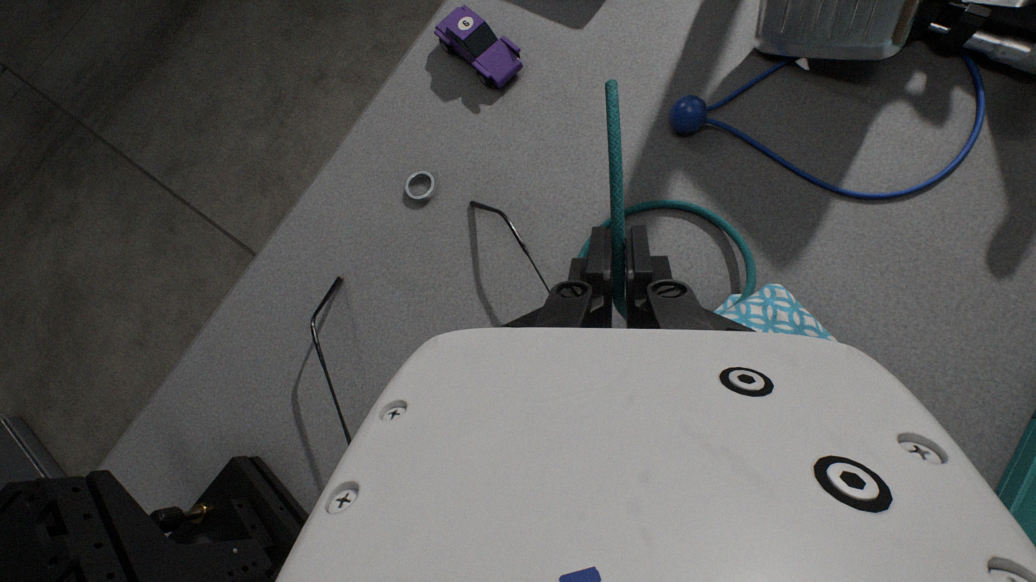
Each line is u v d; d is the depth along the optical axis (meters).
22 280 1.427
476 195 0.294
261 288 0.312
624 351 0.087
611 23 0.307
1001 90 0.240
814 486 0.056
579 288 0.129
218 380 0.300
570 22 0.315
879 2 0.219
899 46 0.226
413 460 0.069
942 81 0.248
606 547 0.051
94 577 0.161
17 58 1.767
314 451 0.272
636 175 0.273
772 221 0.249
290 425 0.280
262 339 0.301
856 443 0.062
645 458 0.062
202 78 1.495
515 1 0.331
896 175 0.241
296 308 0.302
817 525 0.051
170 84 1.523
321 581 0.055
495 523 0.056
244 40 1.499
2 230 1.513
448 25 0.306
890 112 0.250
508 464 0.064
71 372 1.283
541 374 0.083
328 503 0.067
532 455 0.065
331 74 1.370
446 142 0.311
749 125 0.266
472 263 0.282
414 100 0.327
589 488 0.058
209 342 0.310
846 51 0.241
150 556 0.180
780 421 0.066
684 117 0.257
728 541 0.050
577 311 0.117
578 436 0.067
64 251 1.420
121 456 0.301
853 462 0.059
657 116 0.281
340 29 1.413
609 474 0.060
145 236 1.361
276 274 0.313
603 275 0.132
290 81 1.400
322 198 0.322
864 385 0.072
